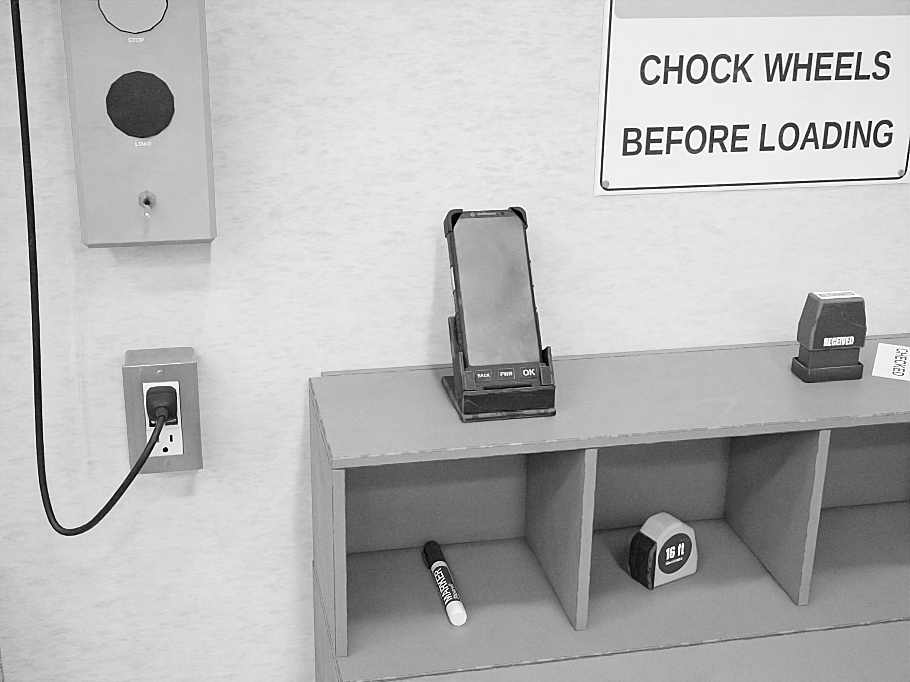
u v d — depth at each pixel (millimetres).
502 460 1394
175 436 1267
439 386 1295
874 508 1507
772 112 1333
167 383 1245
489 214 1263
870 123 1361
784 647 1245
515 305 1244
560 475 1280
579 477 1217
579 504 1222
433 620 1276
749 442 1399
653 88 1296
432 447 1164
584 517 1219
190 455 1279
